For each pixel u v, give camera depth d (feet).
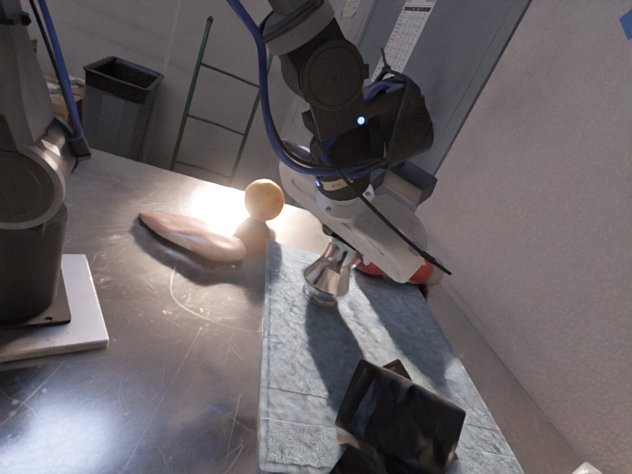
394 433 1.153
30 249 0.914
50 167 0.803
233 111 8.020
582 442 1.613
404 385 1.229
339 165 1.044
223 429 1.001
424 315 1.959
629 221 1.654
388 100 1.070
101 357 1.040
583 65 2.039
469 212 2.551
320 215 1.510
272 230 2.142
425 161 3.121
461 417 1.175
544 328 1.886
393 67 4.071
